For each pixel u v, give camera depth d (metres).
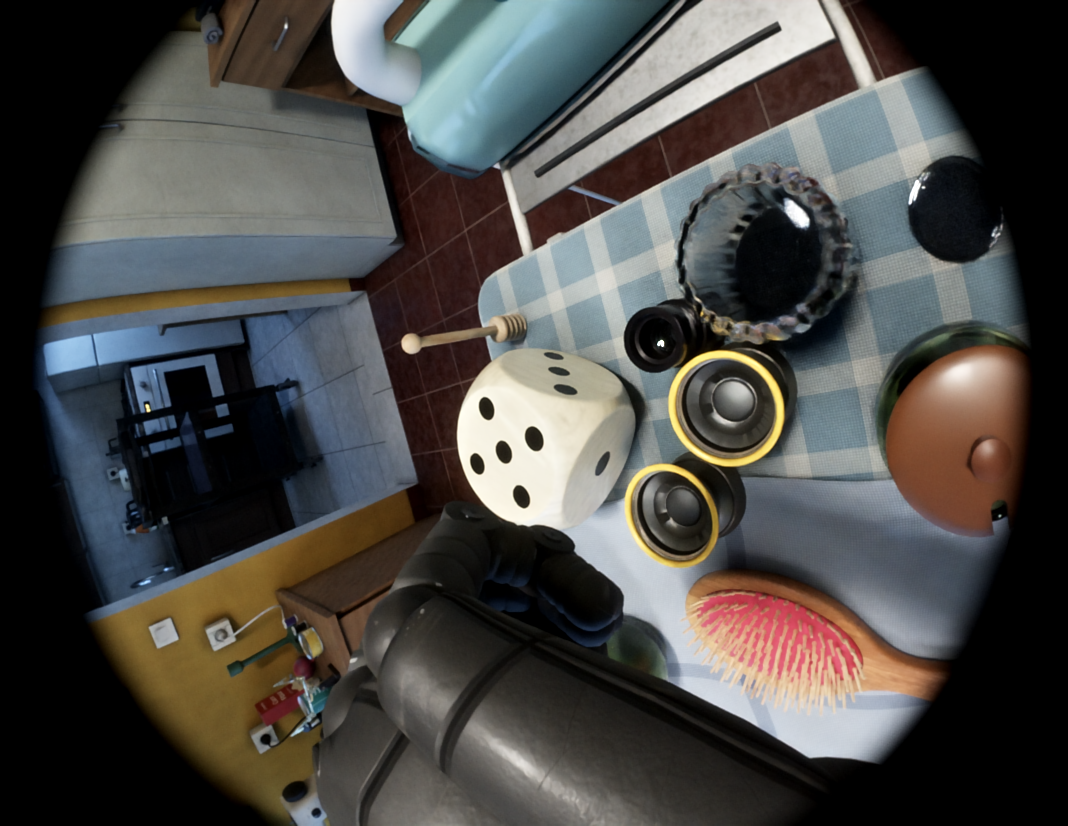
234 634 1.346
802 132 0.205
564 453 0.236
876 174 0.189
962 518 0.127
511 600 0.093
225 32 0.952
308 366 2.701
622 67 0.267
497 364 0.270
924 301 0.187
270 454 2.964
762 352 0.231
